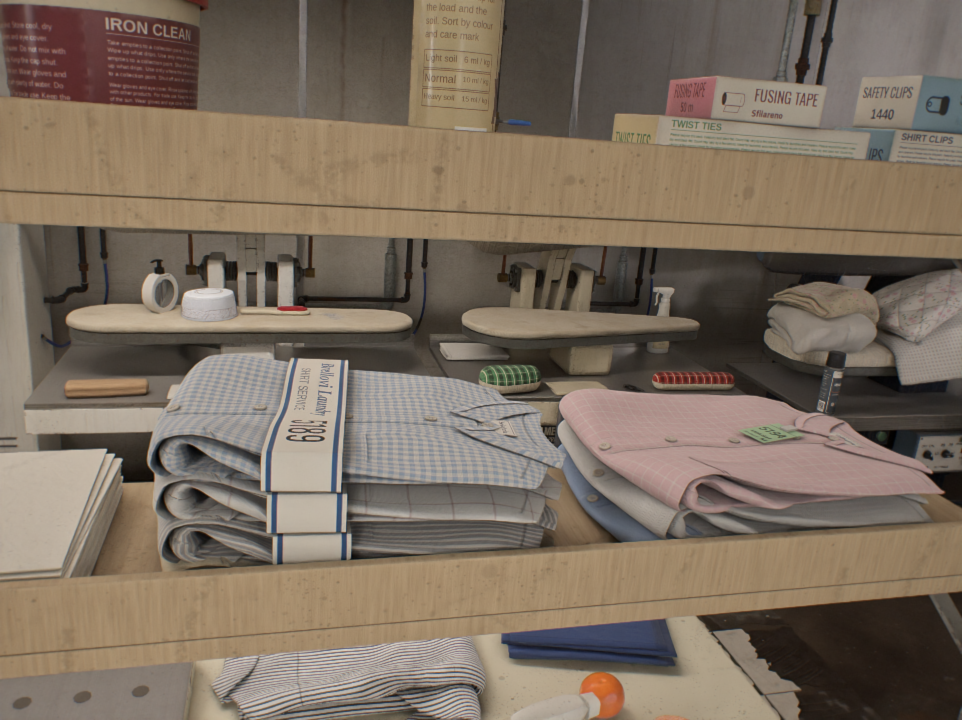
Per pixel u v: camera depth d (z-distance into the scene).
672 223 0.535
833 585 0.672
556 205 0.511
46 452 0.708
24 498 0.627
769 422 0.834
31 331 2.870
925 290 3.105
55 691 1.043
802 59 2.624
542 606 0.604
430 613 0.581
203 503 0.580
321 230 0.481
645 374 3.098
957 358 3.017
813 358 3.022
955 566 0.698
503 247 3.113
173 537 0.561
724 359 4.211
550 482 0.669
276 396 0.703
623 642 1.265
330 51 3.299
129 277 3.374
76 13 0.474
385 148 0.475
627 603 0.624
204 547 0.580
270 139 0.458
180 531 0.559
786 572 0.653
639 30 3.581
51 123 0.429
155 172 0.449
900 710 2.532
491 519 0.593
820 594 0.669
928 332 3.026
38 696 1.033
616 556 0.606
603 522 0.720
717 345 4.175
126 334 2.532
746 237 0.551
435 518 0.585
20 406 2.897
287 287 3.079
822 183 0.553
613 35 3.560
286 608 0.552
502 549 0.609
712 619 2.938
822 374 3.038
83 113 0.431
